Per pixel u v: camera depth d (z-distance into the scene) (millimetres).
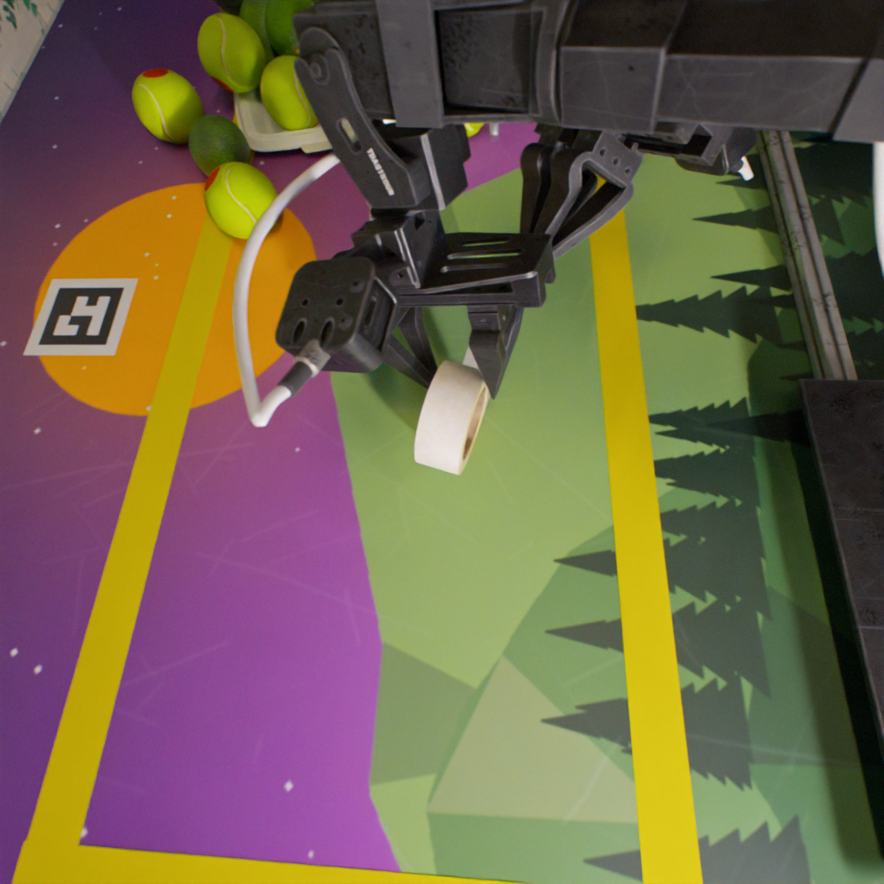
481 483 397
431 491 397
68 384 448
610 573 368
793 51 139
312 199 514
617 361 430
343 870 311
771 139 488
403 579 373
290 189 238
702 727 330
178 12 641
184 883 313
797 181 467
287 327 224
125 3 654
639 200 494
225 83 521
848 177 492
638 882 303
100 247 504
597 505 386
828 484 358
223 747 339
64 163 551
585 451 403
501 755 330
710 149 247
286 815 323
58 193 534
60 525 401
